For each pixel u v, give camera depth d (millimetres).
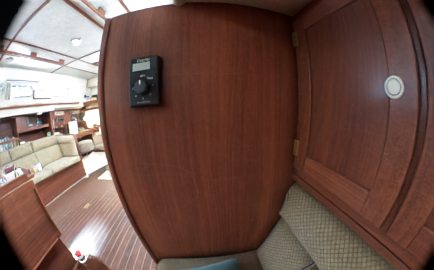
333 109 215
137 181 316
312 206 268
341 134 199
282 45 298
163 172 322
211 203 361
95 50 1108
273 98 325
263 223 414
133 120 284
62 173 1061
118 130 282
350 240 139
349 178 176
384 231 83
